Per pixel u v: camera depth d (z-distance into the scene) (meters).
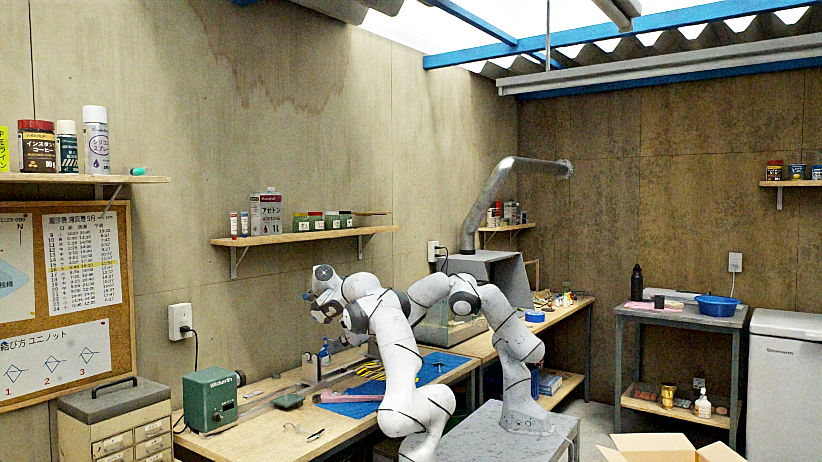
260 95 2.168
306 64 2.368
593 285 3.968
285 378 2.227
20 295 1.495
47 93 1.546
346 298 1.787
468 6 2.444
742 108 3.368
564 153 4.041
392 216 2.924
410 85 3.021
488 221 3.702
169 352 1.881
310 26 2.381
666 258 3.670
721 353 3.509
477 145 3.694
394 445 2.681
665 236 3.666
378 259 2.833
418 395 1.482
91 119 1.510
